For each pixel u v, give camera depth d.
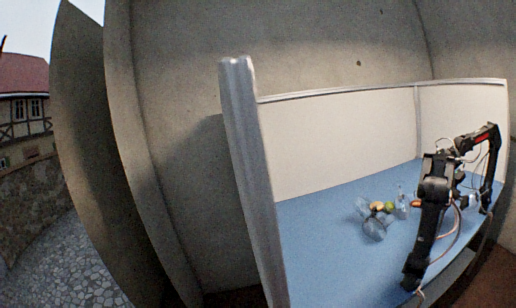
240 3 1.132
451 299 0.638
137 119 1.059
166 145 1.195
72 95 0.871
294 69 1.274
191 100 1.184
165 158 1.206
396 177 1.212
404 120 1.359
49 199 2.939
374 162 1.357
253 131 0.224
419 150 1.408
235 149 0.223
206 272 1.390
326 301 0.493
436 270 0.426
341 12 1.264
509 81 0.548
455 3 0.856
